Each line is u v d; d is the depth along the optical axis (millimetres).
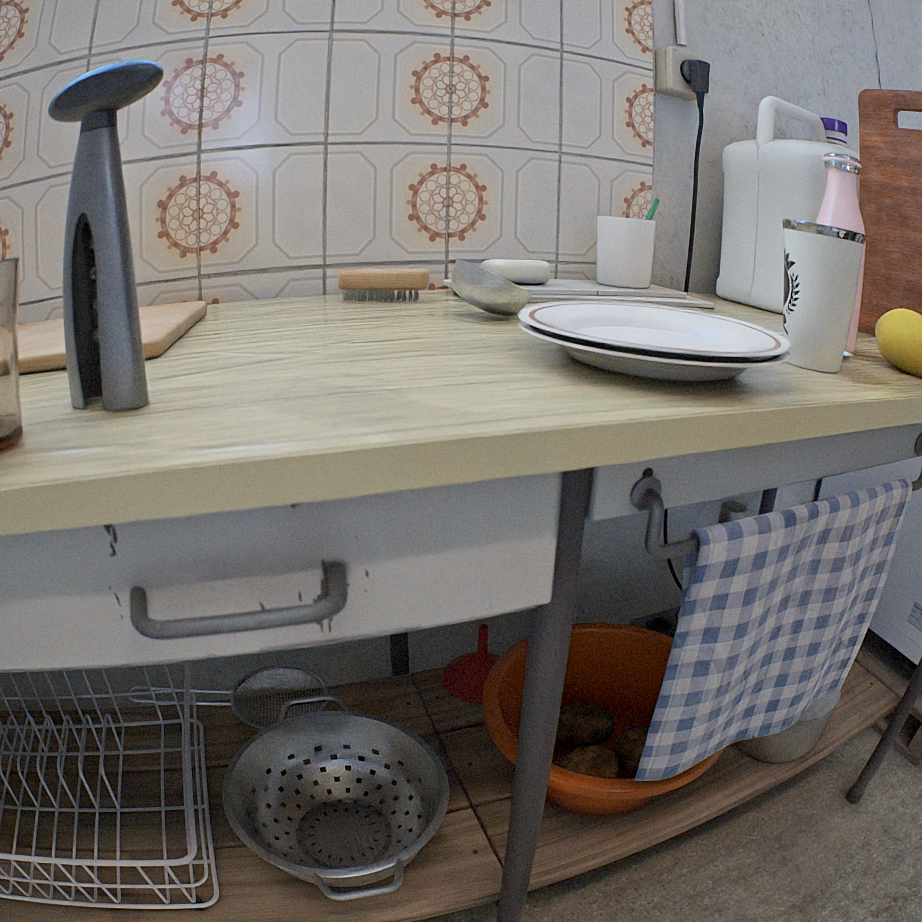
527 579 343
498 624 1031
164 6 529
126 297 286
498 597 341
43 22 468
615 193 820
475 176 751
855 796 818
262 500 256
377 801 648
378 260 751
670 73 741
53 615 257
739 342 427
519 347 451
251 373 374
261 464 250
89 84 238
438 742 775
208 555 277
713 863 767
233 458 247
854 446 437
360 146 690
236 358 414
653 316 487
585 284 747
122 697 845
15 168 537
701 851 794
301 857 560
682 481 380
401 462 271
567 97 745
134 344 296
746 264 780
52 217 583
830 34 838
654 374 370
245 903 509
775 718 497
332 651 943
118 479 230
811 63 850
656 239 878
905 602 963
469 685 859
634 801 621
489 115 724
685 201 871
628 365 370
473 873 580
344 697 847
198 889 513
